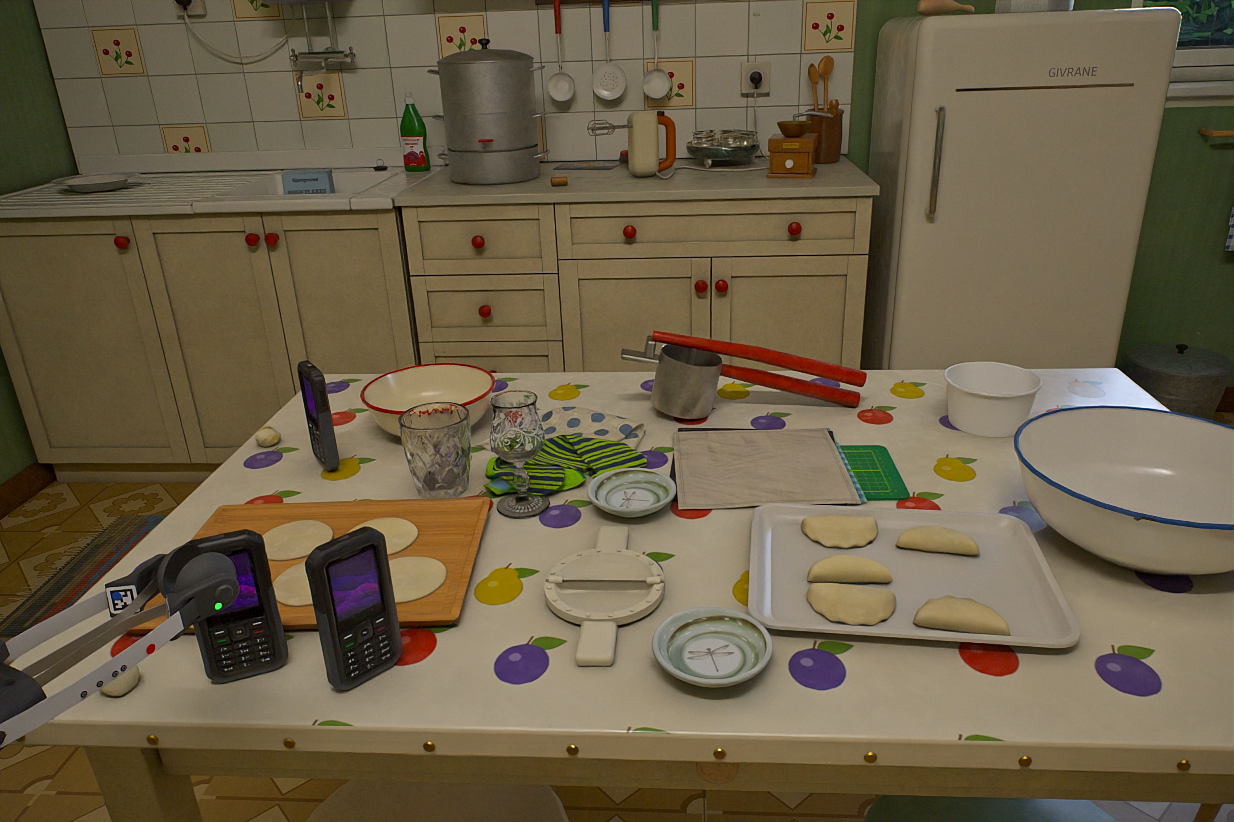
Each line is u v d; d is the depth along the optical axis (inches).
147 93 109.43
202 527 36.86
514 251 92.14
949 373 45.27
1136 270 109.95
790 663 28.58
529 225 90.97
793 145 91.15
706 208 88.78
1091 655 28.44
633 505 37.67
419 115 103.83
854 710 26.54
